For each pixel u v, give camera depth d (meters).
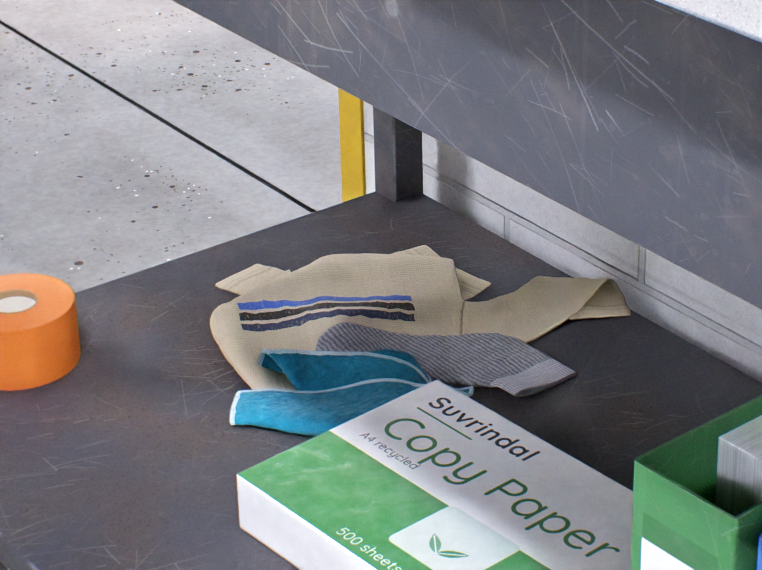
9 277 1.910
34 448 1.762
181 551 1.627
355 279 1.969
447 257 2.066
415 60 1.007
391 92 1.032
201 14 1.165
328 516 1.576
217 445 1.763
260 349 1.884
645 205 0.898
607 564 1.519
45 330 1.834
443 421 1.695
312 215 2.153
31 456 1.751
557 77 0.922
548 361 1.873
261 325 1.907
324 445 1.665
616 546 1.538
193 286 2.017
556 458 1.645
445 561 1.524
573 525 1.563
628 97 0.886
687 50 0.848
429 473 1.628
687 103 0.857
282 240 2.103
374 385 1.800
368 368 1.815
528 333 1.923
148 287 2.016
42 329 1.831
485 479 1.620
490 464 1.639
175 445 1.764
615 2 0.875
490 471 1.630
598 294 1.986
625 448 1.751
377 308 1.930
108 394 1.839
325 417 1.768
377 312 1.927
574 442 1.761
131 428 1.788
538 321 1.943
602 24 0.886
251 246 2.092
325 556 1.565
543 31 0.920
